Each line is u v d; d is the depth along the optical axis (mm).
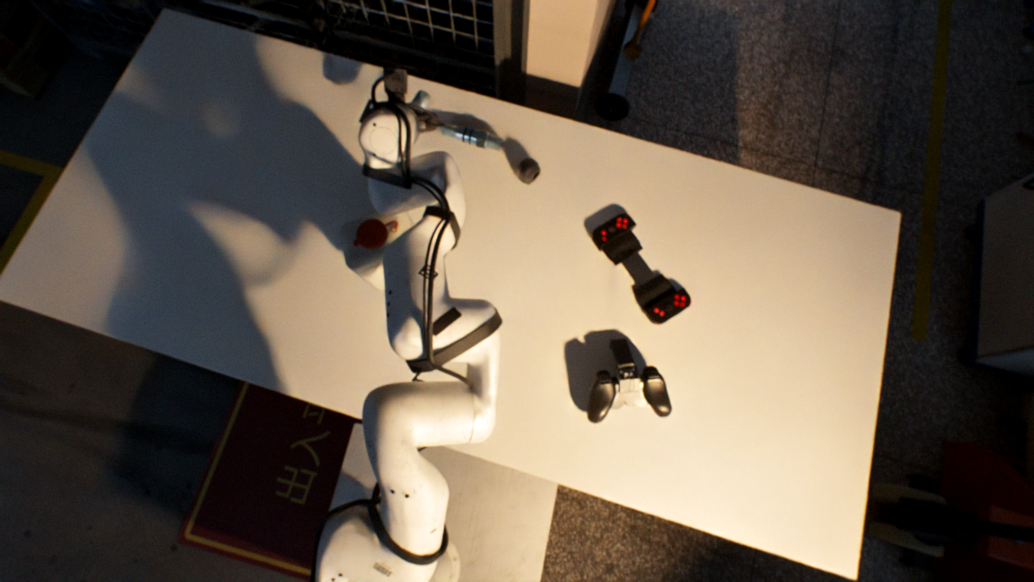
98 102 1987
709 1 2158
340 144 1132
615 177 1121
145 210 1084
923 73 2079
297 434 1663
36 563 1559
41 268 1047
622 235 1074
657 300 1037
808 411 994
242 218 1083
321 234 1076
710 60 2079
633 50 1955
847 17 2147
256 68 1181
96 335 1747
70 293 1034
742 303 1050
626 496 948
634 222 1071
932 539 1437
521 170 1082
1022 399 1644
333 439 1661
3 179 1895
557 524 1611
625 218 1073
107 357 1728
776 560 1592
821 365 1018
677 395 998
